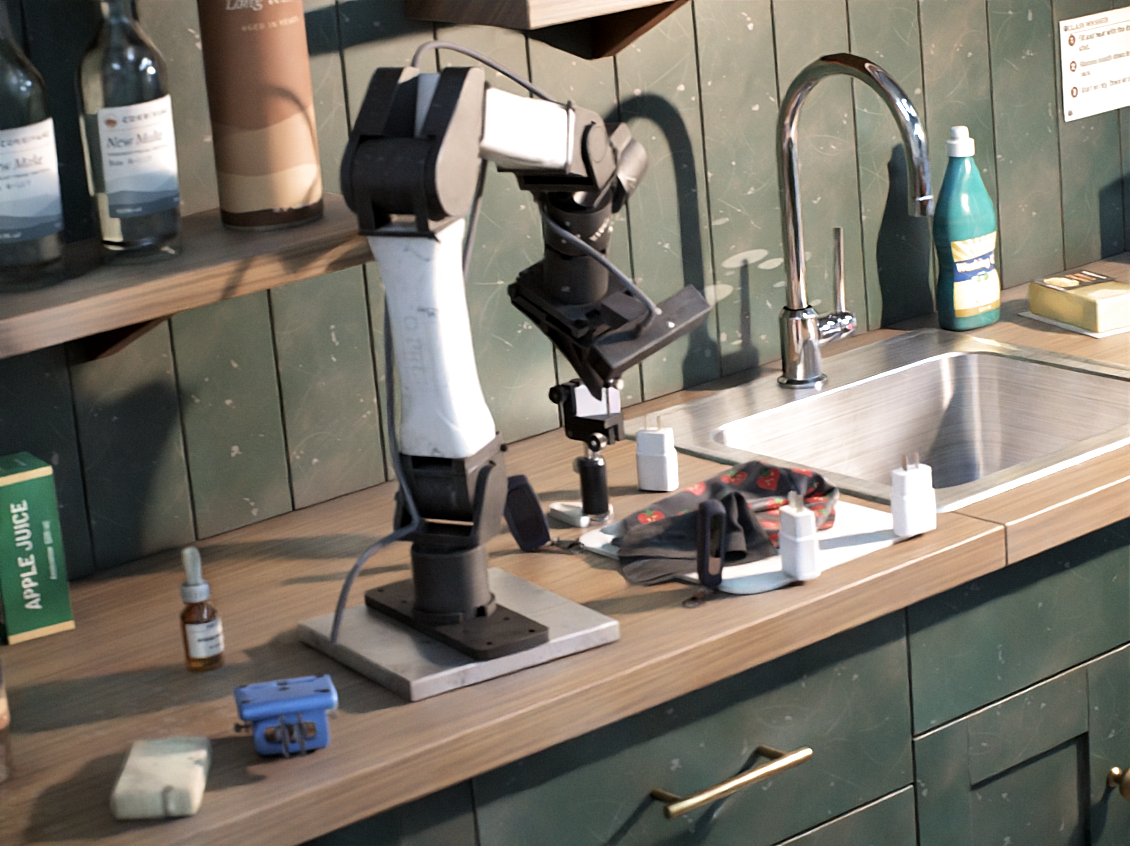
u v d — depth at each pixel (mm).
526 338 3006
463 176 2345
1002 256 3442
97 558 2723
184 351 2747
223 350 2774
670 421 3037
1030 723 2769
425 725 2295
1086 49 3474
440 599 2428
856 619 2533
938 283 3290
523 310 2694
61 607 2571
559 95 2980
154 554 2763
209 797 2190
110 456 2714
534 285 2668
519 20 2706
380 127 2351
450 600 2427
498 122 2433
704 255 3142
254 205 2612
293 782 2205
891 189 3305
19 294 2462
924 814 2694
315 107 2794
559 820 2407
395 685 2361
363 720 2316
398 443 2924
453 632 2411
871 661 2613
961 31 3336
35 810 2192
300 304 2821
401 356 2393
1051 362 3129
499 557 2673
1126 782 2834
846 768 2616
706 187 3131
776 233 3203
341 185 2351
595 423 2707
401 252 2353
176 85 2692
